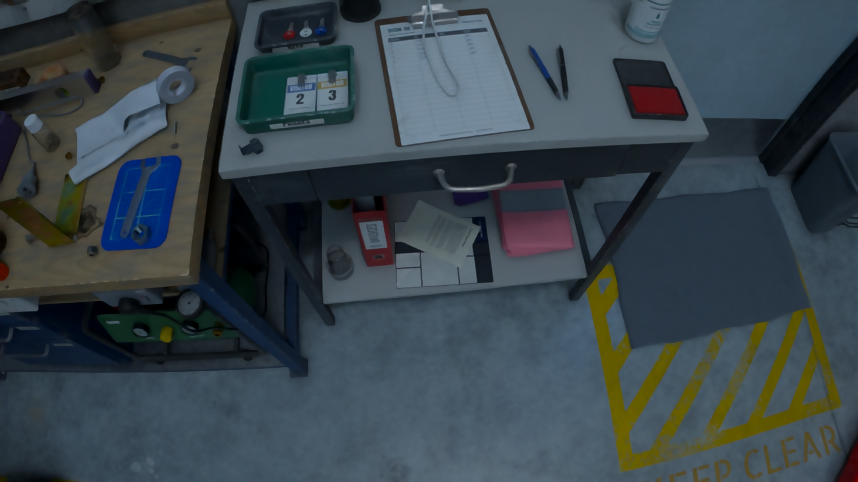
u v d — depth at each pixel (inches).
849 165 62.27
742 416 55.59
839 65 51.63
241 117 30.53
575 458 54.91
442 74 33.10
